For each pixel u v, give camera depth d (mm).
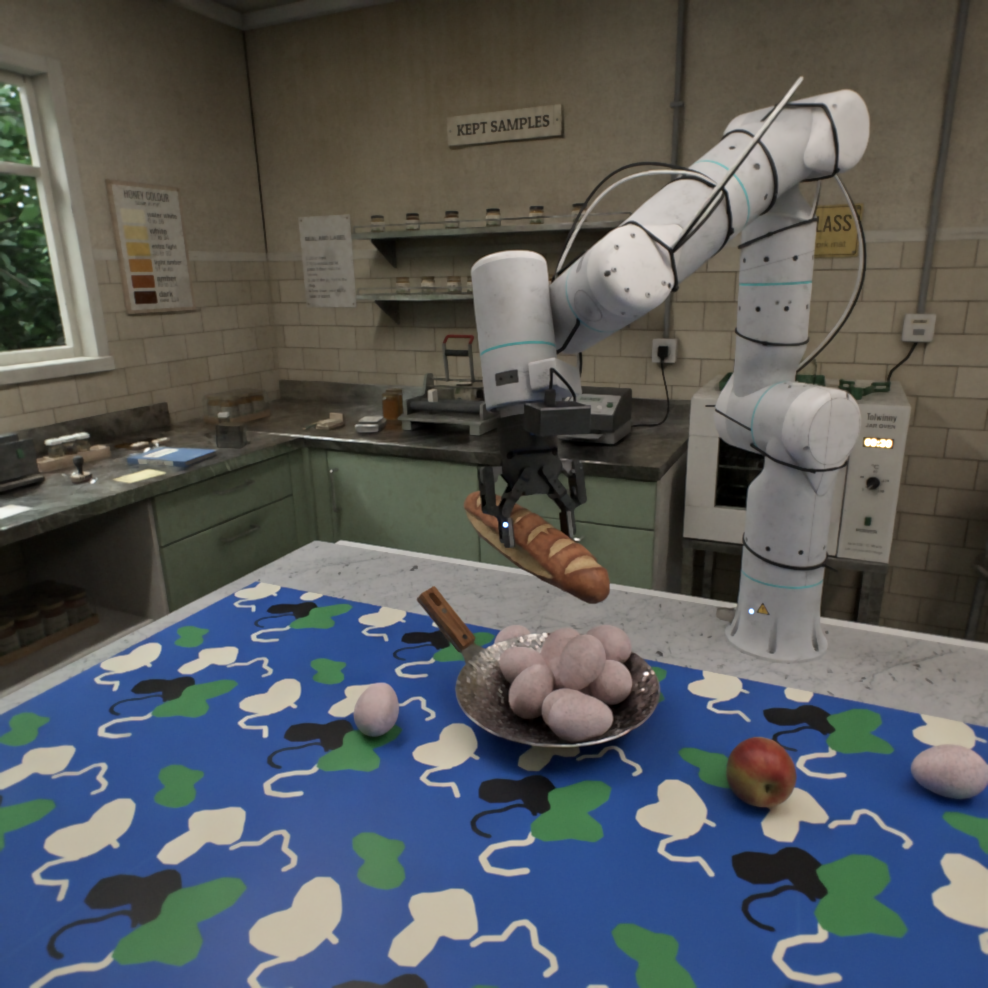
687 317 2630
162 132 2761
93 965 662
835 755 927
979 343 2287
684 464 2496
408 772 911
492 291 907
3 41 2225
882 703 1037
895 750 934
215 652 1213
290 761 936
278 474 2569
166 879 755
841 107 929
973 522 2429
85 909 721
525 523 943
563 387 894
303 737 984
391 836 807
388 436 2615
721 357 2619
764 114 1011
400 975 647
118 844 803
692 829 809
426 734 986
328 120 3012
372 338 3203
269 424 2872
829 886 731
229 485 2363
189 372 2987
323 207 3132
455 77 2747
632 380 2775
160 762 939
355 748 959
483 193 2823
